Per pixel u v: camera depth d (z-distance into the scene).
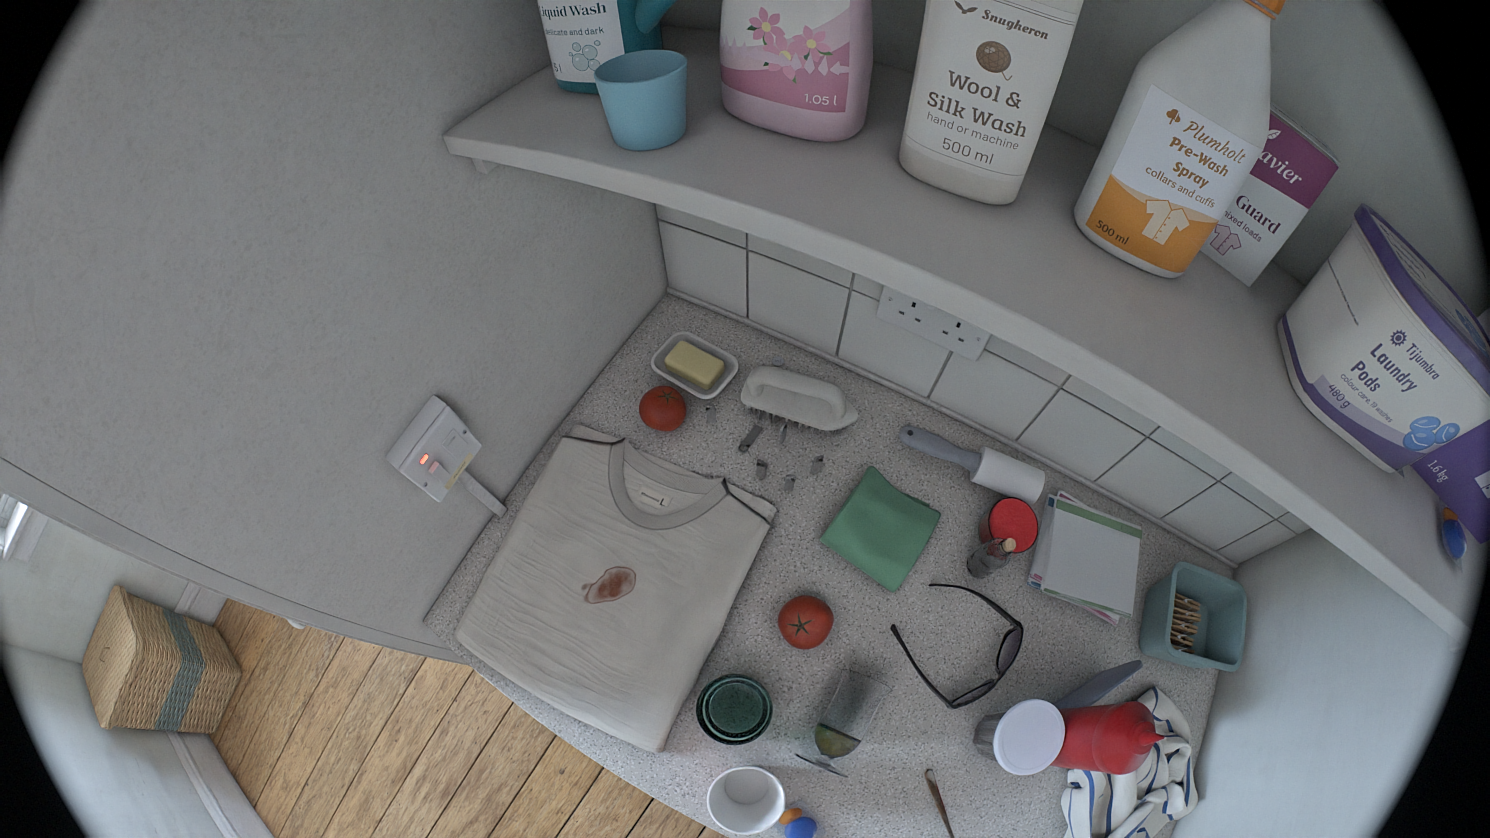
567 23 0.308
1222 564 0.581
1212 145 0.167
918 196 0.285
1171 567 0.594
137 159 0.137
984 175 0.264
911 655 0.578
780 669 0.579
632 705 0.542
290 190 0.258
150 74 0.118
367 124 0.291
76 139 0.093
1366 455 0.177
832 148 0.311
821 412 0.712
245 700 1.193
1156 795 0.384
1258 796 0.283
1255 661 0.426
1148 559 0.606
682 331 0.833
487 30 0.336
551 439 0.743
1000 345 0.588
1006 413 0.673
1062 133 0.345
